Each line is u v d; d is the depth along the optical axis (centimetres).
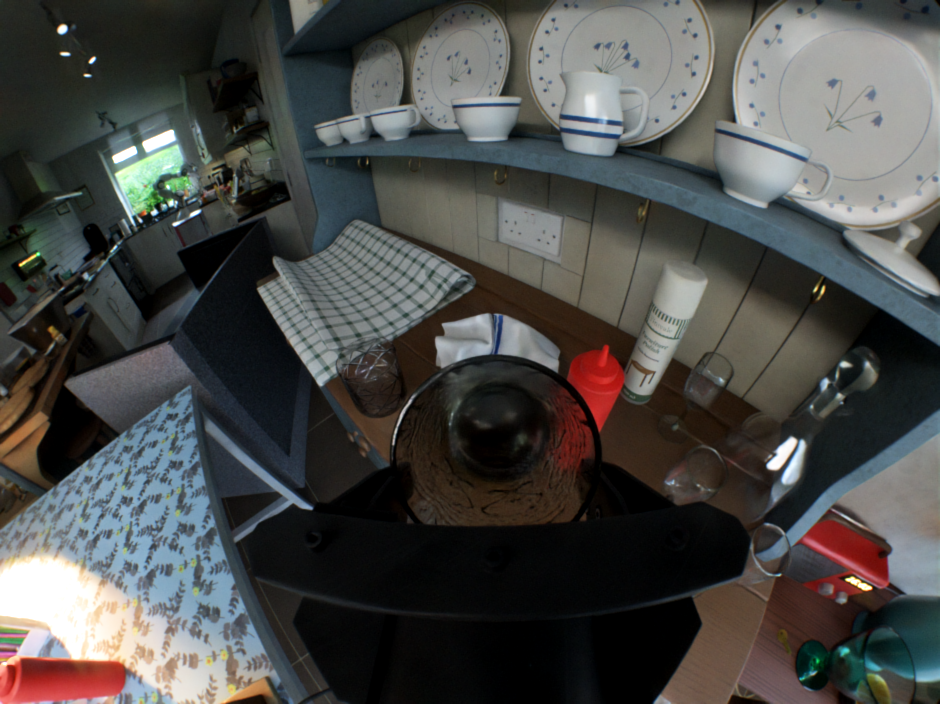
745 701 33.3
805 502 20.5
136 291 240.9
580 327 56.8
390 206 90.1
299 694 22.4
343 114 69.8
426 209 78.5
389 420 44.5
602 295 54.7
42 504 31.5
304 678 65.9
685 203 20.4
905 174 10.2
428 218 80.3
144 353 59.0
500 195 58.9
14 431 37.0
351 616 6.3
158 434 49.7
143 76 126.1
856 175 14.3
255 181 180.6
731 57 18.6
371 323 59.3
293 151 118.8
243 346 101.8
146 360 60.4
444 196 70.7
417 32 44.4
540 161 28.3
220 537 36.0
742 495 30.0
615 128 25.0
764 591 20.6
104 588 24.3
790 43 12.7
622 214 43.0
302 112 61.7
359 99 65.9
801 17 10.3
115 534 31.9
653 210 38.7
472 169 59.7
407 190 79.5
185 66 151.9
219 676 20.6
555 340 54.6
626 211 42.2
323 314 58.1
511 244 67.1
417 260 68.8
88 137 168.2
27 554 22.5
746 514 28.1
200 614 26.3
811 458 23.5
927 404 9.2
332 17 34.6
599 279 53.4
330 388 49.6
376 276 72.2
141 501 37.8
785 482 26.7
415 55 46.5
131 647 19.4
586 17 25.9
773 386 35.4
